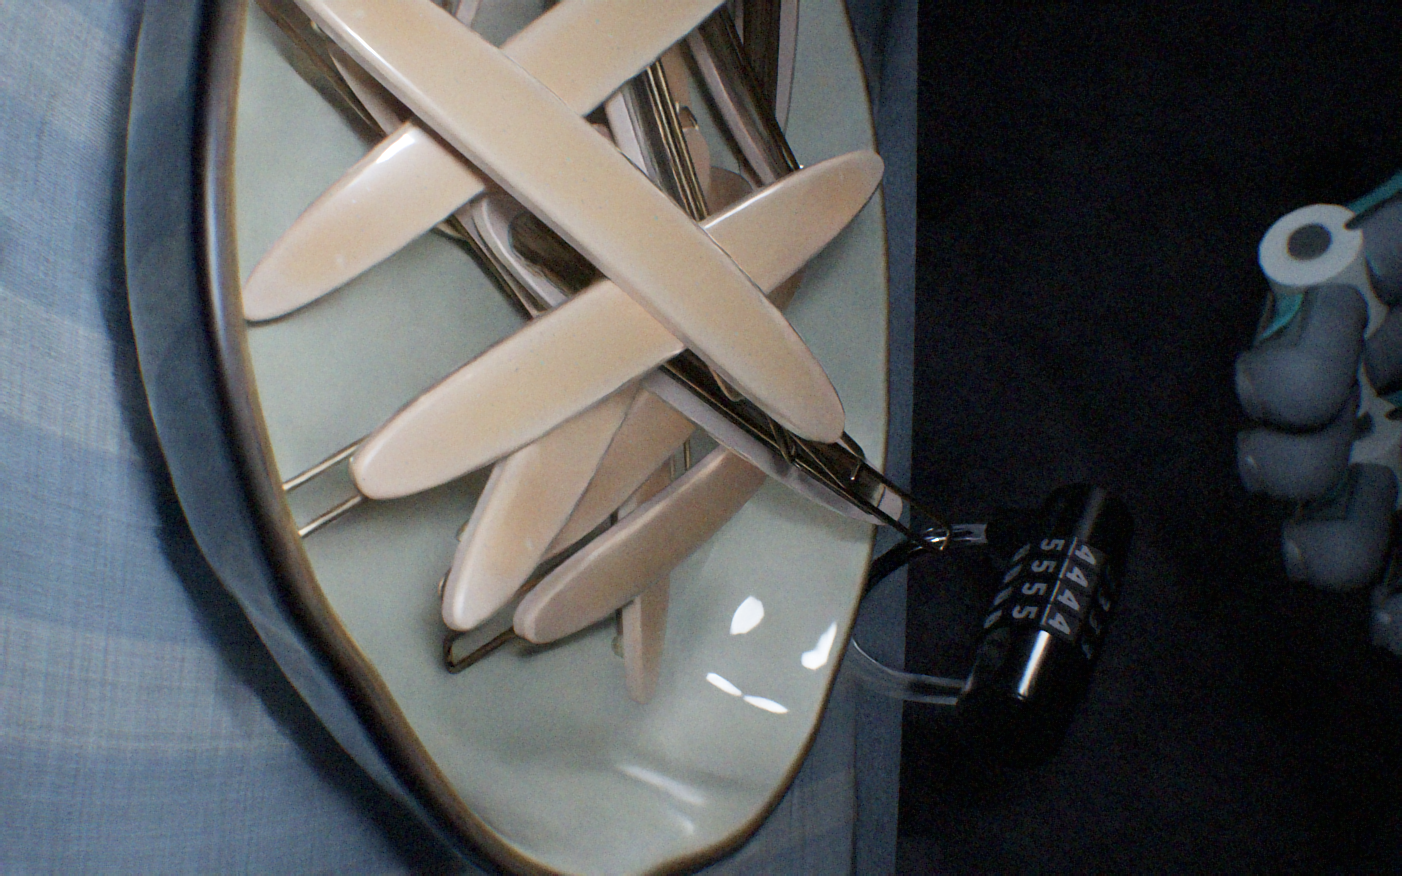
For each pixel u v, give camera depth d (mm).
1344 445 111
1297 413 105
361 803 182
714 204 221
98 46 147
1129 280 623
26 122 139
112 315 149
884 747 365
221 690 161
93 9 147
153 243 109
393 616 161
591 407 141
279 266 135
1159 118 633
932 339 652
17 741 135
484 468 180
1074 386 628
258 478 106
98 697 145
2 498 135
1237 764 562
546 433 138
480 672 177
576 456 145
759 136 227
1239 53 625
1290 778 558
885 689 297
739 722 213
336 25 123
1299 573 118
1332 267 106
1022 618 284
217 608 162
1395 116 595
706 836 182
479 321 180
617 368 142
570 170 135
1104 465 614
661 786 192
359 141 158
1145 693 582
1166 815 567
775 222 158
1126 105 640
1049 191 646
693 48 210
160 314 110
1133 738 579
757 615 231
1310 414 104
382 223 137
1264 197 611
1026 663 274
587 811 173
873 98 371
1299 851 552
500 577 135
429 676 166
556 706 191
